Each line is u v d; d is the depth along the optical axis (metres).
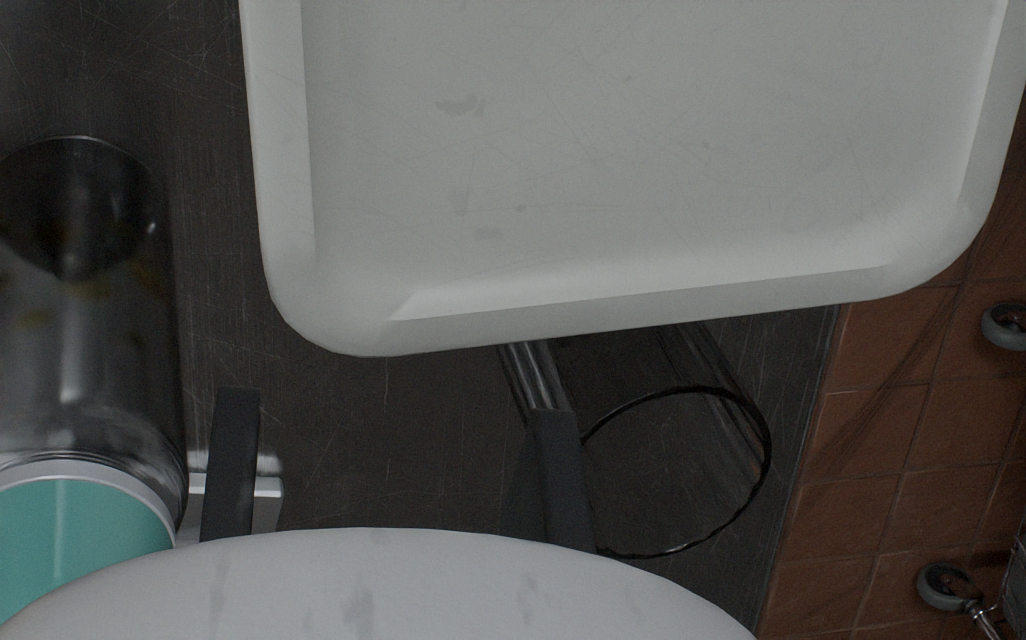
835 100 0.335
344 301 0.325
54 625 0.099
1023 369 1.872
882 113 0.341
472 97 0.310
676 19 0.312
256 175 0.301
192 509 0.469
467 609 0.097
